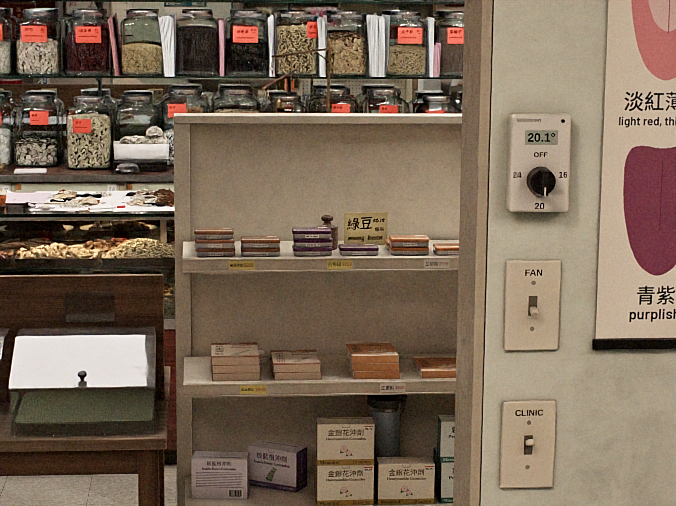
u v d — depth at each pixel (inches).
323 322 158.87
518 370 76.99
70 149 282.77
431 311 159.71
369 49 286.14
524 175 74.31
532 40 74.16
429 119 155.31
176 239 155.27
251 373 148.05
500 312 76.38
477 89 74.86
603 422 77.88
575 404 77.57
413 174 157.03
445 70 290.15
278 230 156.77
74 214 222.40
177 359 157.43
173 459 227.23
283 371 148.29
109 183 277.24
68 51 284.07
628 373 77.54
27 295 155.71
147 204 227.10
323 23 285.02
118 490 215.43
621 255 76.25
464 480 79.24
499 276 76.05
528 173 74.31
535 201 74.59
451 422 150.63
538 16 73.98
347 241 153.28
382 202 157.24
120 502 210.50
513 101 74.59
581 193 75.70
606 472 78.36
